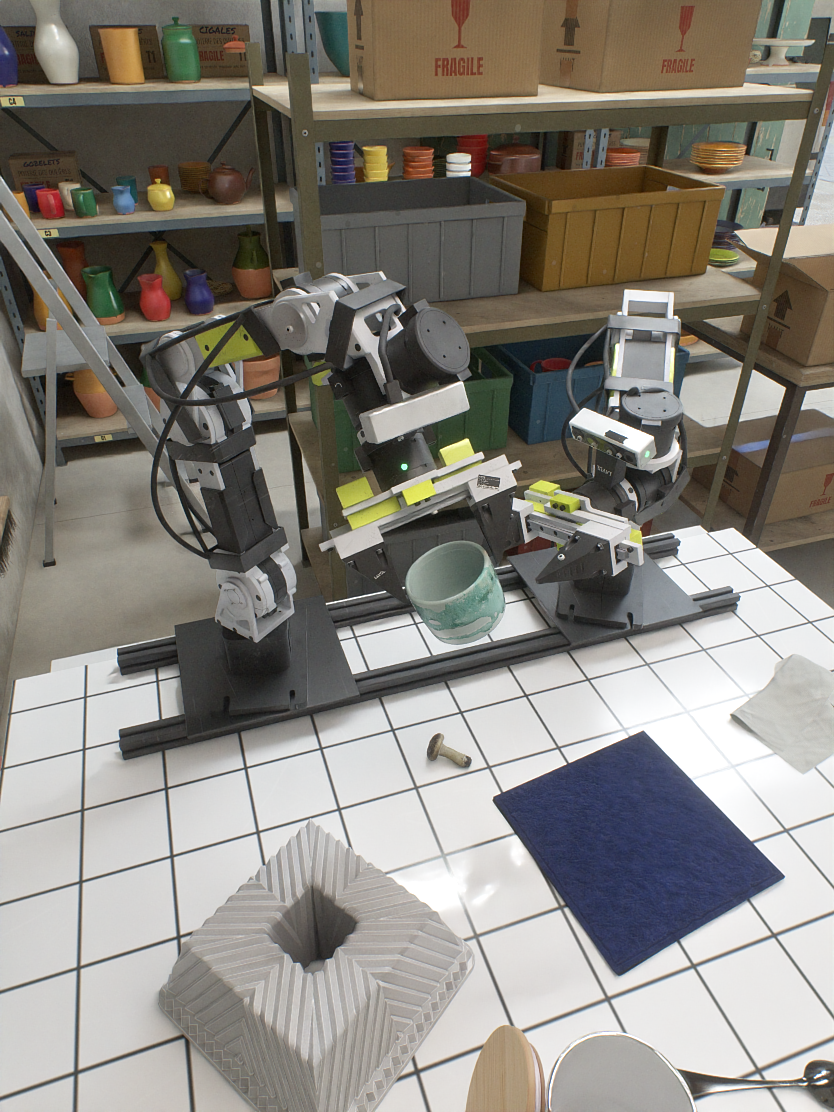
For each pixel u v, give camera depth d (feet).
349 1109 2.124
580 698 3.490
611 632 3.680
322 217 5.537
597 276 6.486
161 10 10.218
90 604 8.321
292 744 3.277
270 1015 2.093
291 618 3.723
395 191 6.716
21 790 3.089
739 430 8.808
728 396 12.731
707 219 6.528
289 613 3.394
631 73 5.530
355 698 3.445
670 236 6.502
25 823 2.963
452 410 2.095
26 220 8.069
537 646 3.644
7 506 7.757
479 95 5.247
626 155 10.945
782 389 12.957
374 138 4.809
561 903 2.690
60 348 8.297
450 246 5.965
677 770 3.132
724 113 5.403
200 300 10.425
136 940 2.588
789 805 3.017
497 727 3.351
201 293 10.412
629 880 2.737
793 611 3.989
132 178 9.781
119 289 11.453
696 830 2.903
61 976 2.492
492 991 2.449
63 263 10.519
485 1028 2.360
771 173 11.753
